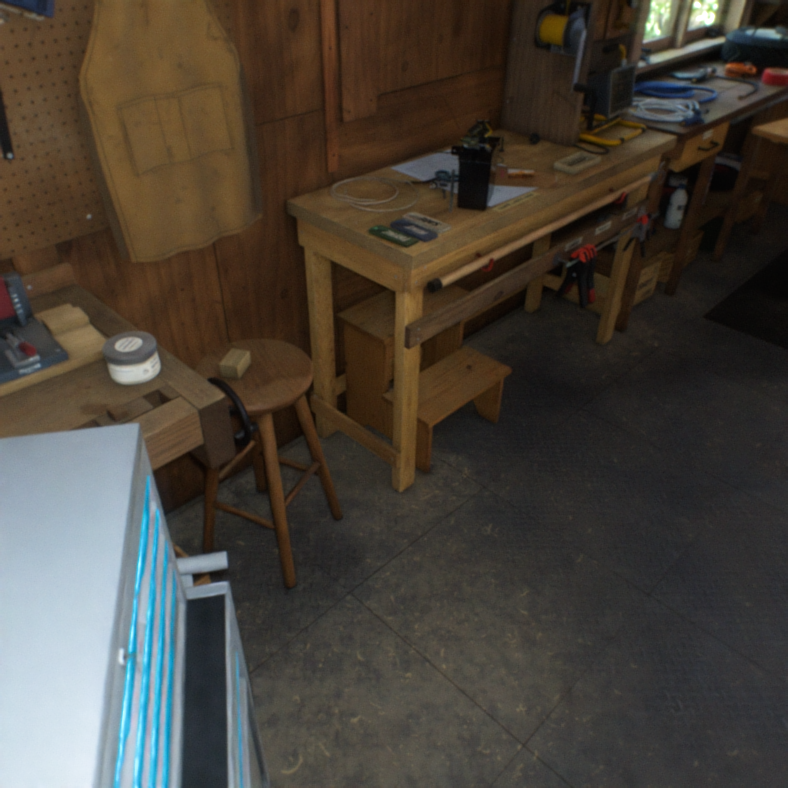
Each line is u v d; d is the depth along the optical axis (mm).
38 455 803
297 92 1844
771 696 1733
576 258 2300
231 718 927
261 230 1960
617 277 2807
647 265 3328
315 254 2057
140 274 1746
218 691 955
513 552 2087
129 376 1251
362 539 2120
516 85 2420
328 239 1929
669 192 3477
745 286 3450
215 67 1568
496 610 1923
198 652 1002
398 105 2129
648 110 2763
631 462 2412
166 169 1594
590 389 2748
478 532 2148
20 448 812
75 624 626
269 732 1644
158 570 891
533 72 2353
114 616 635
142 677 722
